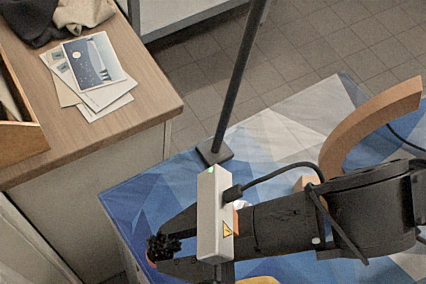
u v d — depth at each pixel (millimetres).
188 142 1603
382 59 1754
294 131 632
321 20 1839
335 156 454
